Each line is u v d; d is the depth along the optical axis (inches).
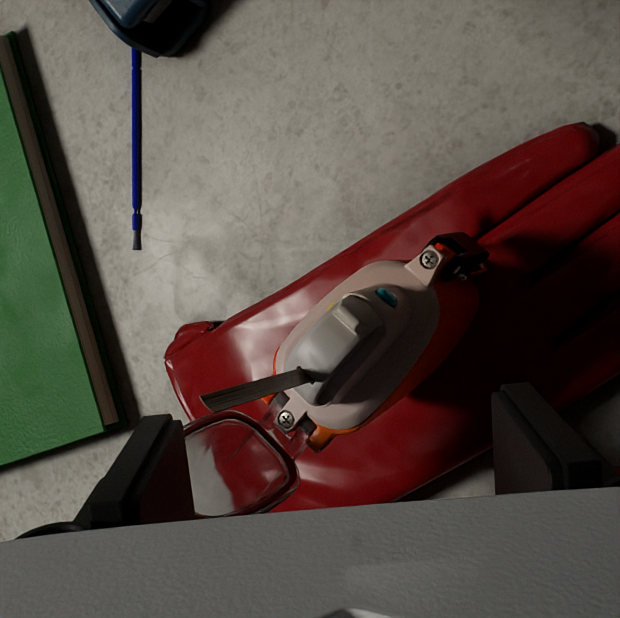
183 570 2.58
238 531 2.82
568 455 4.28
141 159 13.75
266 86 12.58
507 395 5.48
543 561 2.43
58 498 15.01
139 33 12.84
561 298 9.95
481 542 2.57
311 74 12.22
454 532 2.65
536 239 10.05
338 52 12.00
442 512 2.81
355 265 11.10
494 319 10.25
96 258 14.30
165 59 13.42
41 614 2.42
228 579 2.49
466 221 10.37
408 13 11.48
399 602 2.27
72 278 14.26
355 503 11.24
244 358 11.99
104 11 12.25
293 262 12.52
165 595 2.44
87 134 14.25
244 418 8.83
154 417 5.62
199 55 13.11
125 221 13.97
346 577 2.43
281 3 12.39
